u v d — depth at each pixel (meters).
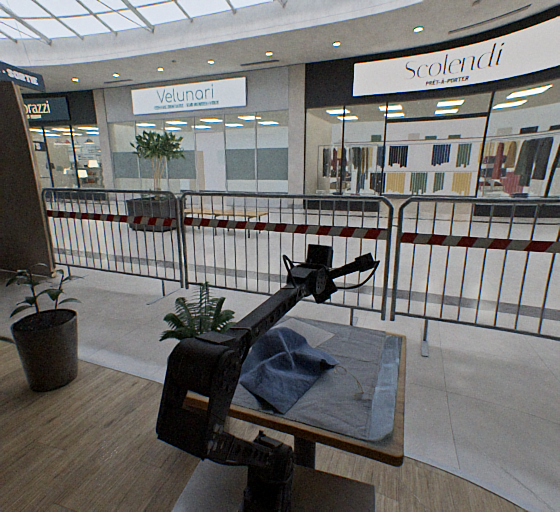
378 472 1.586
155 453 1.699
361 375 1.037
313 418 0.863
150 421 1.909
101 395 2.132
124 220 3.719
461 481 1.574
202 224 3.319
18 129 4.012
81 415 1.969
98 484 1.564
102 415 1.962
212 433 0.446
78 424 1.904
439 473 1.597
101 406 2.035
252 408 0.901
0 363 2.529
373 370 1.062
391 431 0.822
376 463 1.631
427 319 2.689
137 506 1.460
